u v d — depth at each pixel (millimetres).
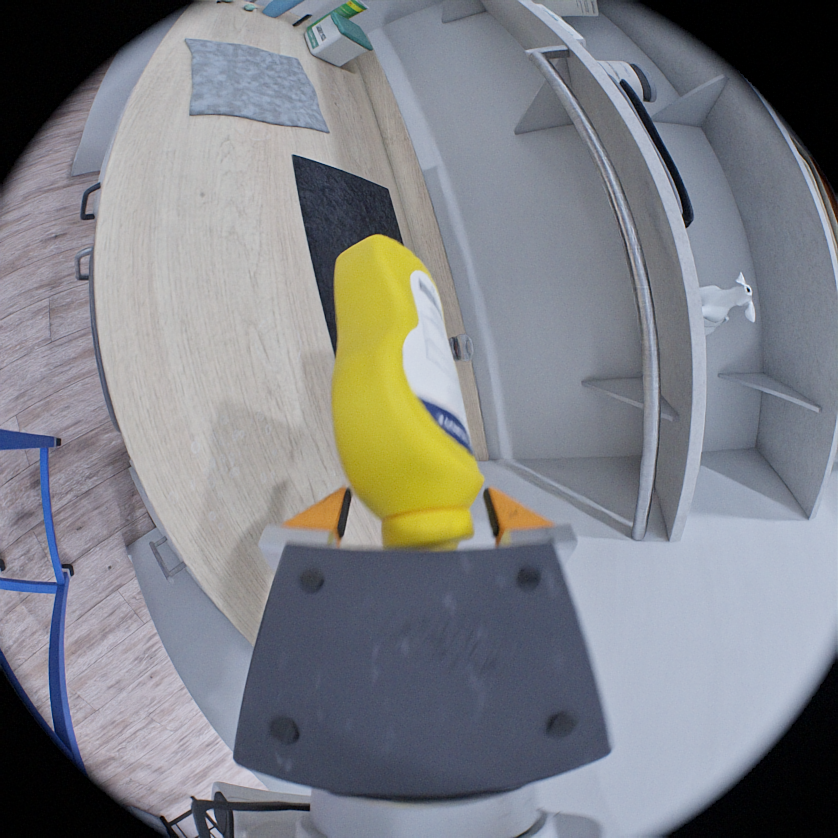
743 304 184
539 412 651
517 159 436
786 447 235
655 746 77
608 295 479
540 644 54
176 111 118
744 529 239
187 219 204
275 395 328
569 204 436
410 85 414
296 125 294
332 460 403
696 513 331
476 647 55
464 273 611
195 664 265
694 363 233
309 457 369
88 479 544
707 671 114
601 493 490
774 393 236
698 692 100
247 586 270
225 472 268
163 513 203
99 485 582
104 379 305
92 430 573
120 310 162
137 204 144
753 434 368
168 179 164
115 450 653
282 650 51
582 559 364
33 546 272
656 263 277
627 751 90
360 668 50
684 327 239
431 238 593
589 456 624
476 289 614
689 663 140
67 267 377
